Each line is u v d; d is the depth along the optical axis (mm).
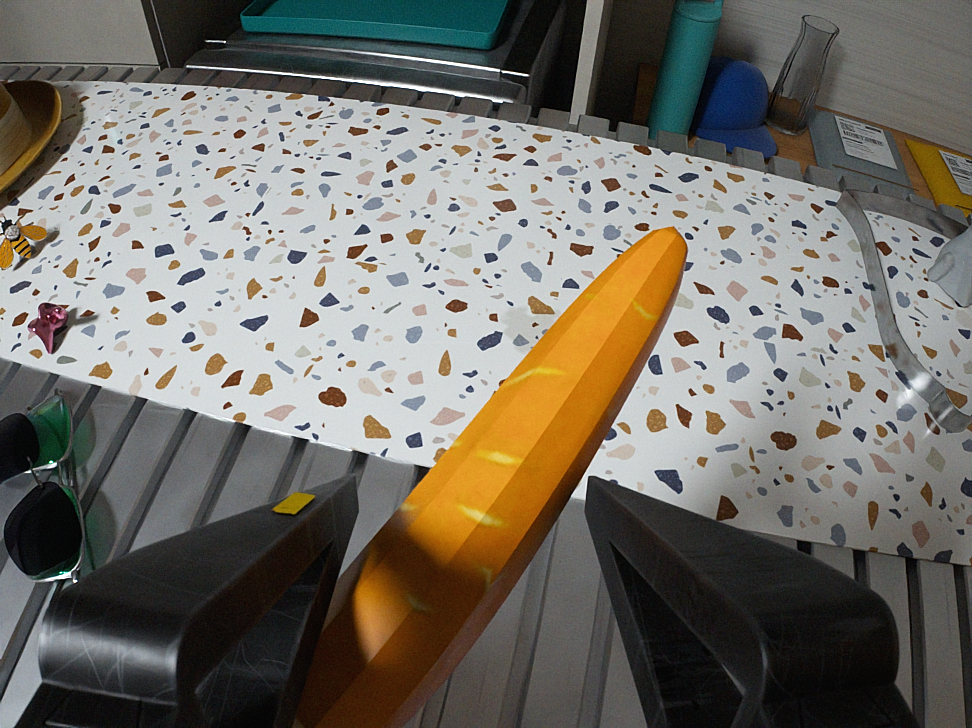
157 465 344
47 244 440
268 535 98
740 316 426
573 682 288
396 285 427
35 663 270
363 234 454
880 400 391
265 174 492
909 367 395
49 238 444
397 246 448
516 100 735
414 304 418
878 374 403
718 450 364
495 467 126
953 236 495
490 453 128
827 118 1052
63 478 332
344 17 839
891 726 61
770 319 426
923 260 478
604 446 362
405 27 779
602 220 476
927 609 309
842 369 404
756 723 67
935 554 327
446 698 281
